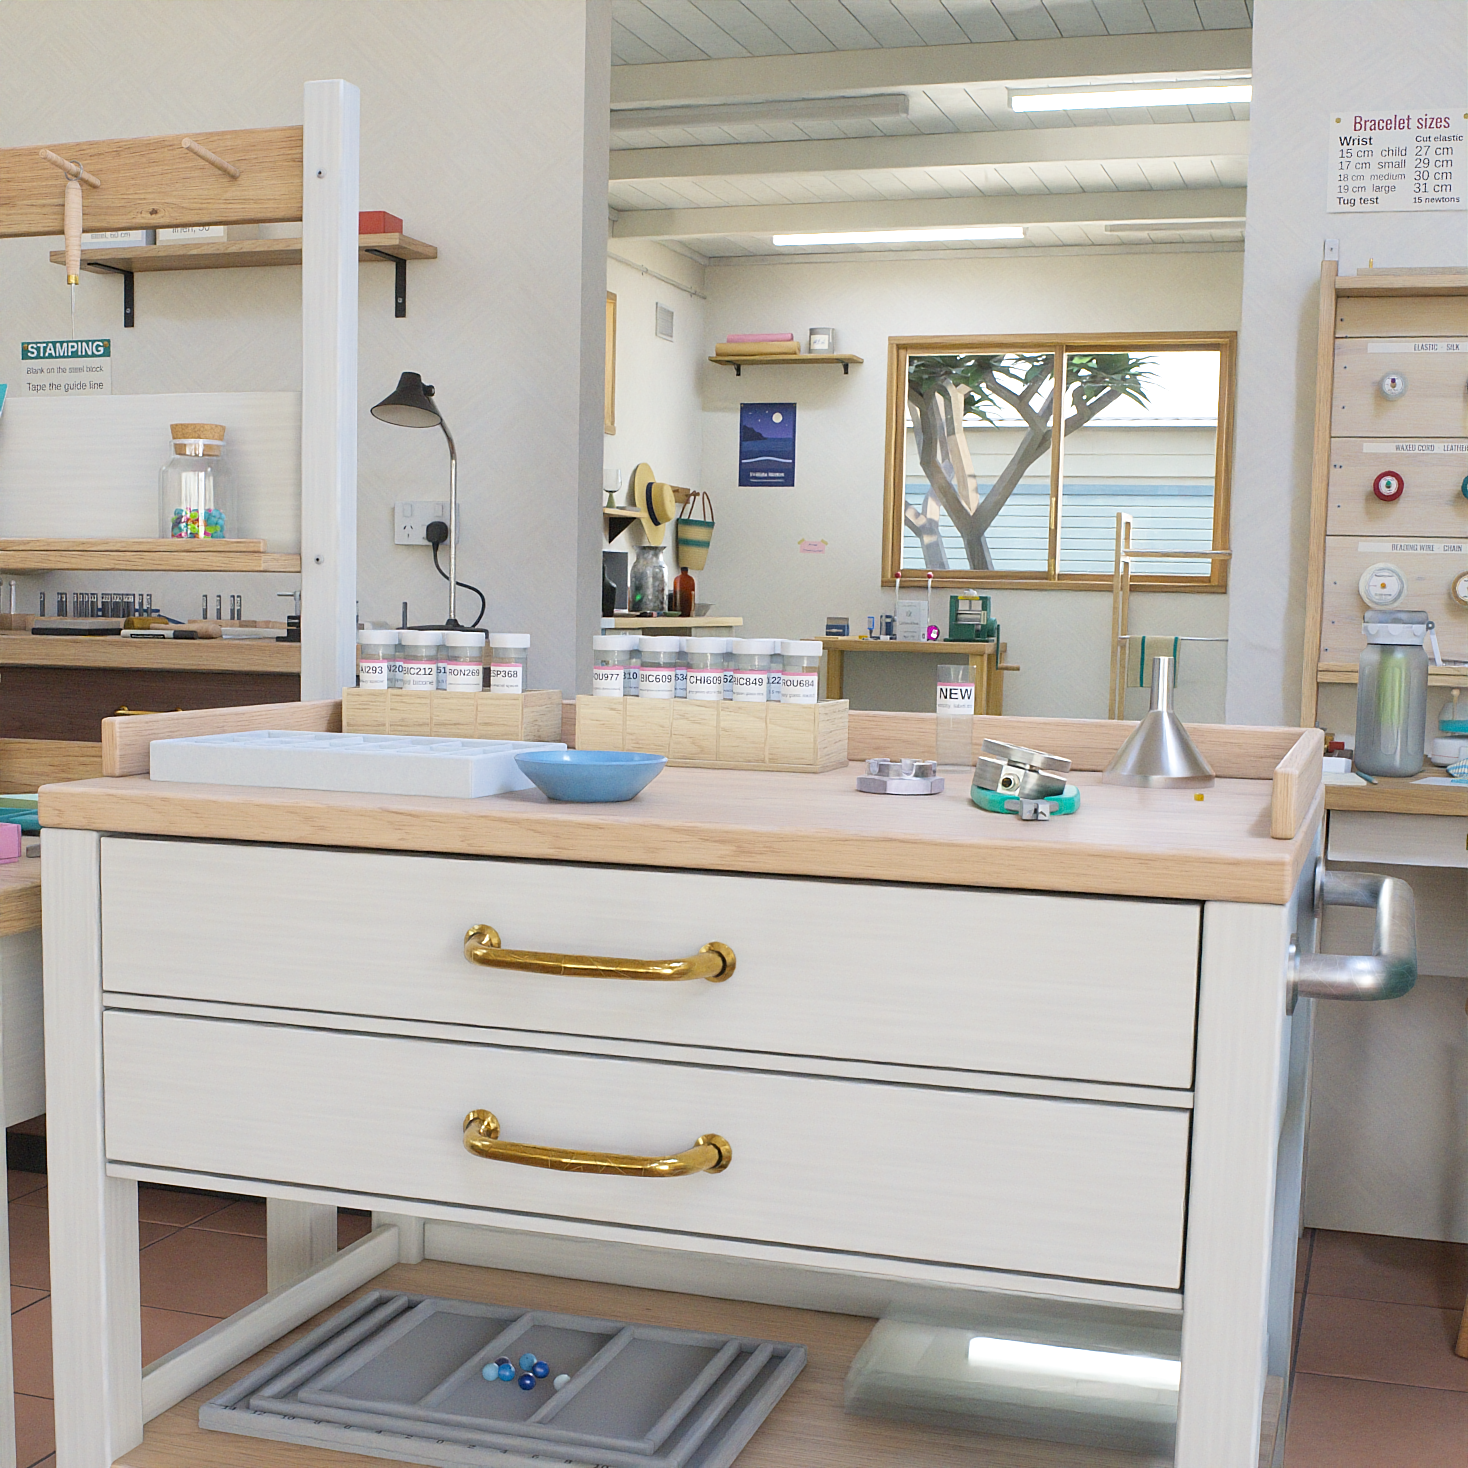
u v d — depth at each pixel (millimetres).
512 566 3613
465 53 3542
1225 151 7232
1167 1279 985
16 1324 2736
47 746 1694
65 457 1665
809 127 7498
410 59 3575
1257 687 3237
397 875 1093
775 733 1342
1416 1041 3216
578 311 3526
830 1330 1446
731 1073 1045
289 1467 1196
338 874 1104
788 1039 1033
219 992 1135
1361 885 1301
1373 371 3111
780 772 1339
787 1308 1489
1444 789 2578
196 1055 1144
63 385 3860
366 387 3666
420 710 1418
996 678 10122
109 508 1656
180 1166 1155
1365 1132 3255
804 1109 1034
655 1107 1060
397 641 1442
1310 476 3179
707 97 6583
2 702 3299
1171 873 963
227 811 1119
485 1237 1562
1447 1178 3222
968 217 8723
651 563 8825
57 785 1157
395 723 1425
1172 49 6113
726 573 10580
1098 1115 988
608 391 9311
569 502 3568
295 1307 1422
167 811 1131
